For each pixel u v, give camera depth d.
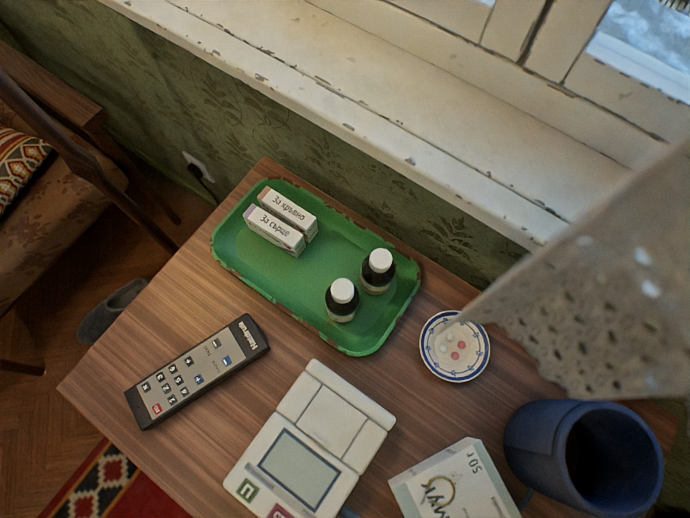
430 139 0.438
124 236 1.349
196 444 0.469
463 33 0.418
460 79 0.470
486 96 0.461
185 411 0.482
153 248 1.333
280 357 0.507
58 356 1.201
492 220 0.414
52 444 1.111
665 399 0.569
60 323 1.239
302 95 0.459
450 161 0.428
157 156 1.334
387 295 0.534
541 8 0.350
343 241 0.562
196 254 0.557
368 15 0.474
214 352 0.486
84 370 0.498
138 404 0.464
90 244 1.337
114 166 0.984
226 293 0.537
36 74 0.850
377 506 0.447
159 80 0.771
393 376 0.499
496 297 0.270
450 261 0.642
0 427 1.124
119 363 0.502
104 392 0.489
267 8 0.513
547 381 0.497
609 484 0.391
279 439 0.435
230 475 0.423
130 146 1.422
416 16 0.439
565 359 0.282
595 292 0.220
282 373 0.500
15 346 1.210
